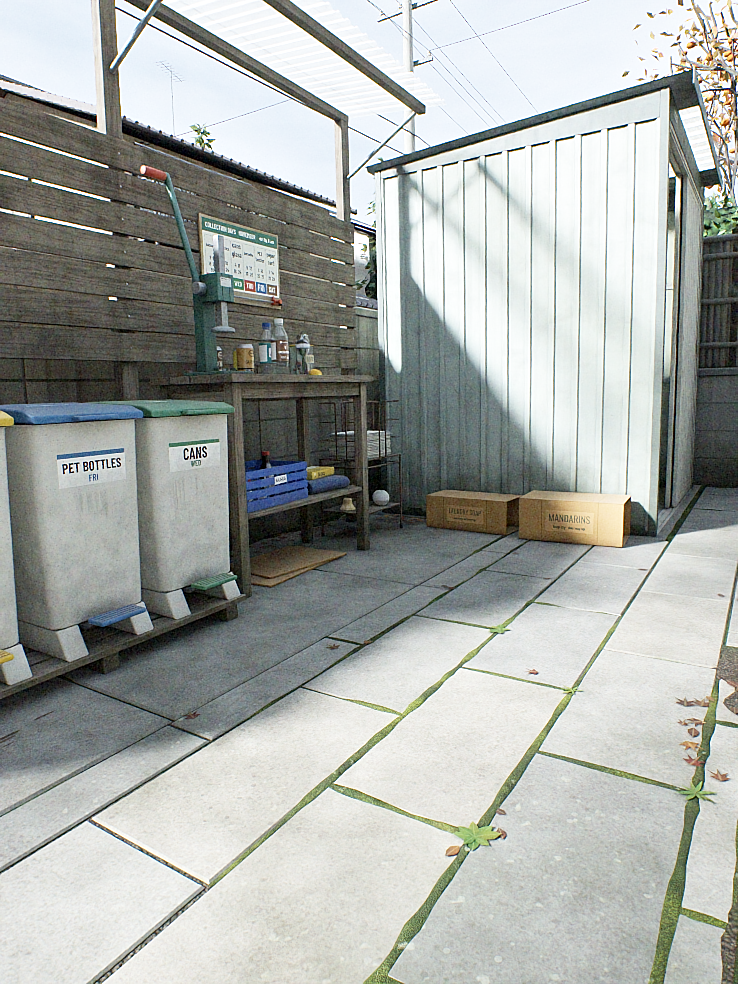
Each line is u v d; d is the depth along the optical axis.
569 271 3.131
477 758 1.262
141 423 1.833
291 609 2.178
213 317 2.297
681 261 3.593
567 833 1.035
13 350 1.937
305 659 1.762
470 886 0.928
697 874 0.932
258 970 0.797
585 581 2.407
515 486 3.434
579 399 3.191
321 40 2.449
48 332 2.029
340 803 1.133
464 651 1.791
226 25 2.480
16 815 1.107
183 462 1.914
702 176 4.017
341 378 2.690
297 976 0.787
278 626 2.020
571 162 3.054
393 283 3.659
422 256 3.529
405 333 3.656
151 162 2.319
